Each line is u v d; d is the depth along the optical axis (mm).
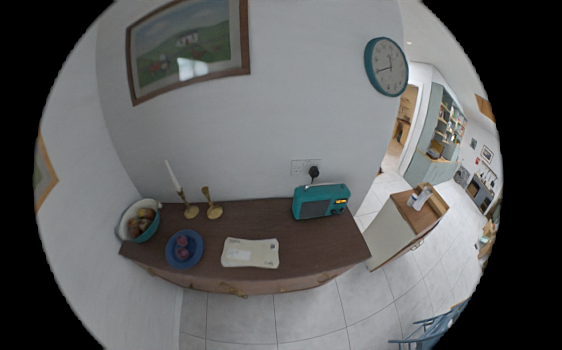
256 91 431
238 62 352
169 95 389
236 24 257
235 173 645
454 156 1250
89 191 284
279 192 740
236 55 335
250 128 518
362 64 345
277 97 449
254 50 334
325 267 432
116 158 484
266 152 589
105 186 399
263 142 559
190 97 412
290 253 495
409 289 622
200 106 441
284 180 691
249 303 876
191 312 733
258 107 469
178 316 649
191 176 636
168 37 231
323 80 407
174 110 431
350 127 527
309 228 582
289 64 372
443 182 1851
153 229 479
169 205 700
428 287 490
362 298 769
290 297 912
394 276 823
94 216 297
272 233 573
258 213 663
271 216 647
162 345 285
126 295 316
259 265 453
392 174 2238
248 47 314
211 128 502
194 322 659
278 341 584
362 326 542
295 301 877
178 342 437
